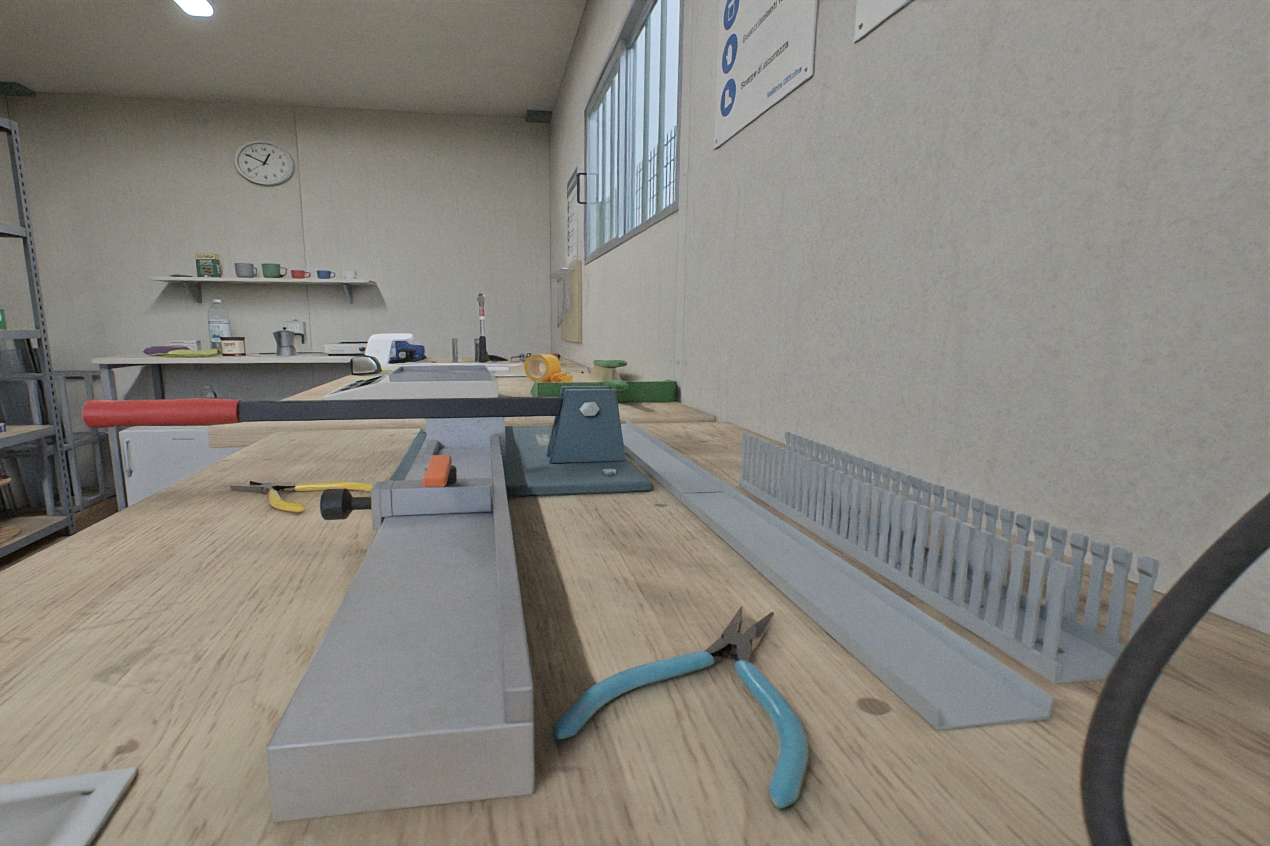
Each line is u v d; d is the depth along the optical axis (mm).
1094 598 278
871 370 602
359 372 1795
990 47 453
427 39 2376
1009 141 439
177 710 233
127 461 2720
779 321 787
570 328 2566
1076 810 186
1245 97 303
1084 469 390
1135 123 354
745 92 861
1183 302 332
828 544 413
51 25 2273
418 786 185
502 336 3434
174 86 2851
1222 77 312
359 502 391
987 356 463
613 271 1778
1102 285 375
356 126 3149
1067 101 395
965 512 352
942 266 506
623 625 300
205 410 557
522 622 227
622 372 1695
